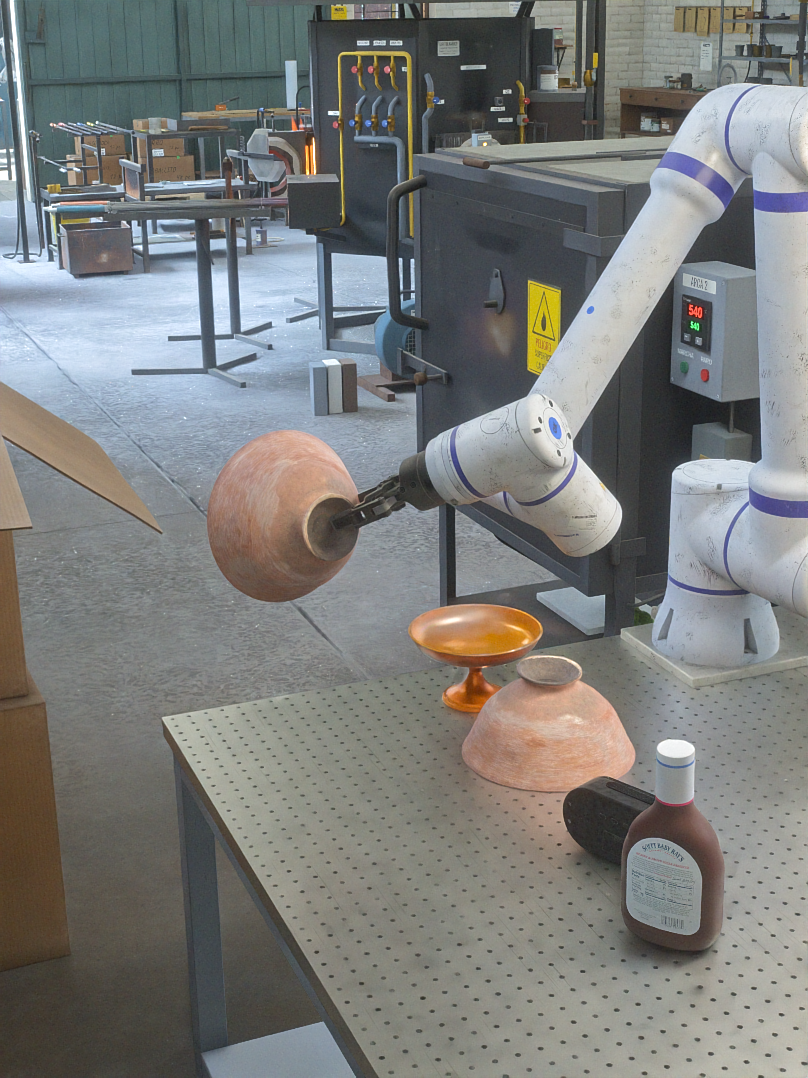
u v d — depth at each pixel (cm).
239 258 1156.2
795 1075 152.2
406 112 778.8
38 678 439.9
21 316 954.3
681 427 348.6
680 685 239.1
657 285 213.6
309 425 697.6
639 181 329.2
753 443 334.5
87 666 447.4
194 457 651.5
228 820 201.8
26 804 297.7
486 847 194.4
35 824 299.7
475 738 215.6
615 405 340.4
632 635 253.7
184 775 226.7
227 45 1531.6
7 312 968.5
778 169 202.9
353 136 799.2
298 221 760.3
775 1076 152.1
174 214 757.3
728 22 1482.5
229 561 211.2
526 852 193.1
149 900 330.0
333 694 238.0
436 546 540.8
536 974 168.8
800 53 686.3
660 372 342.2
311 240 1237.3
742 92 208.9
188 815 231.5
